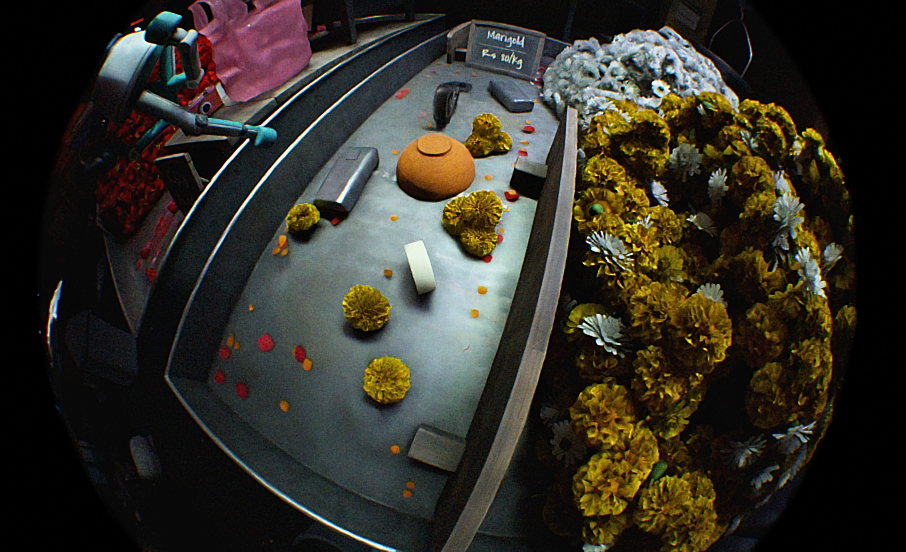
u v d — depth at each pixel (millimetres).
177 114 83
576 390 184
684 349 94
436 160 315
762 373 64
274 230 324
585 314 182
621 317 168
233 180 280
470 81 509
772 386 50
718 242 155
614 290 168
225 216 289
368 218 335
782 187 63
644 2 472
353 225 331
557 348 230
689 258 170
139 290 260
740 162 95
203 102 254
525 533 179
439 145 317
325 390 247
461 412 243
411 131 414
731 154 107
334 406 241
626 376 144
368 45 412
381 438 229
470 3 1667
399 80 472
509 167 377
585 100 361
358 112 401
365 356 264
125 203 275
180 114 86
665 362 108
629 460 110
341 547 288
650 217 197
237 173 282
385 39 435
